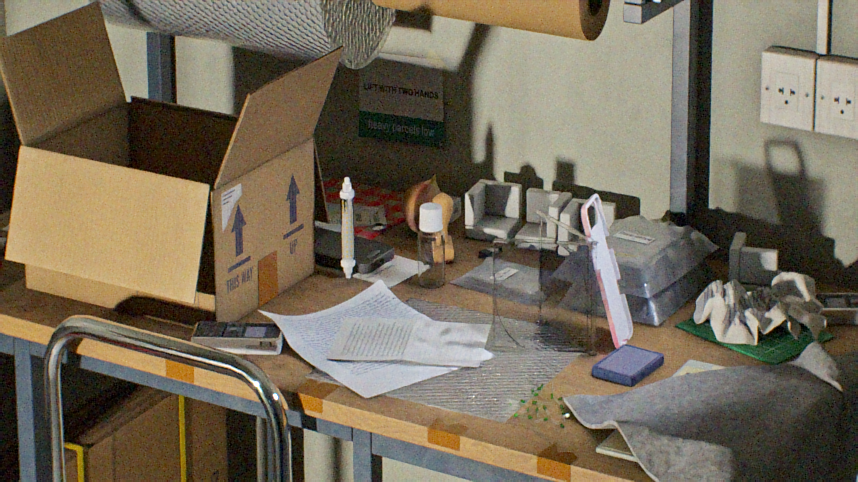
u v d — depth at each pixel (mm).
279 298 3462
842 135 3431
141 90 4120
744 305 3381
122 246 3352
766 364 3240
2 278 3537
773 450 2977
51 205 3414
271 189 3422
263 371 3146
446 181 3833
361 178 3917
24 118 3468
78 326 3276
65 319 3393
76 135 3559
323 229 3662
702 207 3604
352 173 3925
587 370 3224
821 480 3111
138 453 3826
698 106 3574
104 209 3370
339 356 3258
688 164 3550
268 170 3410
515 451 3001
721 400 3107
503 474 3035
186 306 3356
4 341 3439
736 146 3554
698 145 3587
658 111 3610
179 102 4083
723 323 3294
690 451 2938
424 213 3472
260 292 3425
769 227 3552
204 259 3323
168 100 4057
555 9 3402
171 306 3369
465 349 3279
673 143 3553
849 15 3421
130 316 3402
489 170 3787
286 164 3450
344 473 4055
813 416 3071
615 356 3234
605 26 3629
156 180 3332
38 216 3423
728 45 3529
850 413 3142
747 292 3380
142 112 3656
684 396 3116
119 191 3360
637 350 3253
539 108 3717
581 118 3682
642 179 3647
